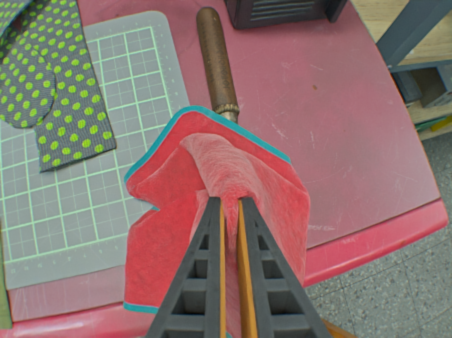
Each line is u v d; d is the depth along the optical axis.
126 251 0.203
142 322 0.194
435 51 0.344
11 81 0.223
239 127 0.215
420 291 1.041
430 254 1.083
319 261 0.214
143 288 0.191
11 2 0.235
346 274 1.042
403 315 1.013
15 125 0.216
